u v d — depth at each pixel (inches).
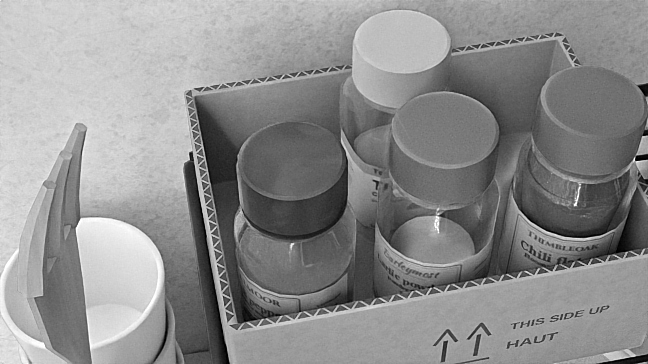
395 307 14.83
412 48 15.81
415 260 15.18
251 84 17.66
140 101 19.69
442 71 15.84
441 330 15.55
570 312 15.96
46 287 15.03
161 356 20.87
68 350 16.25
